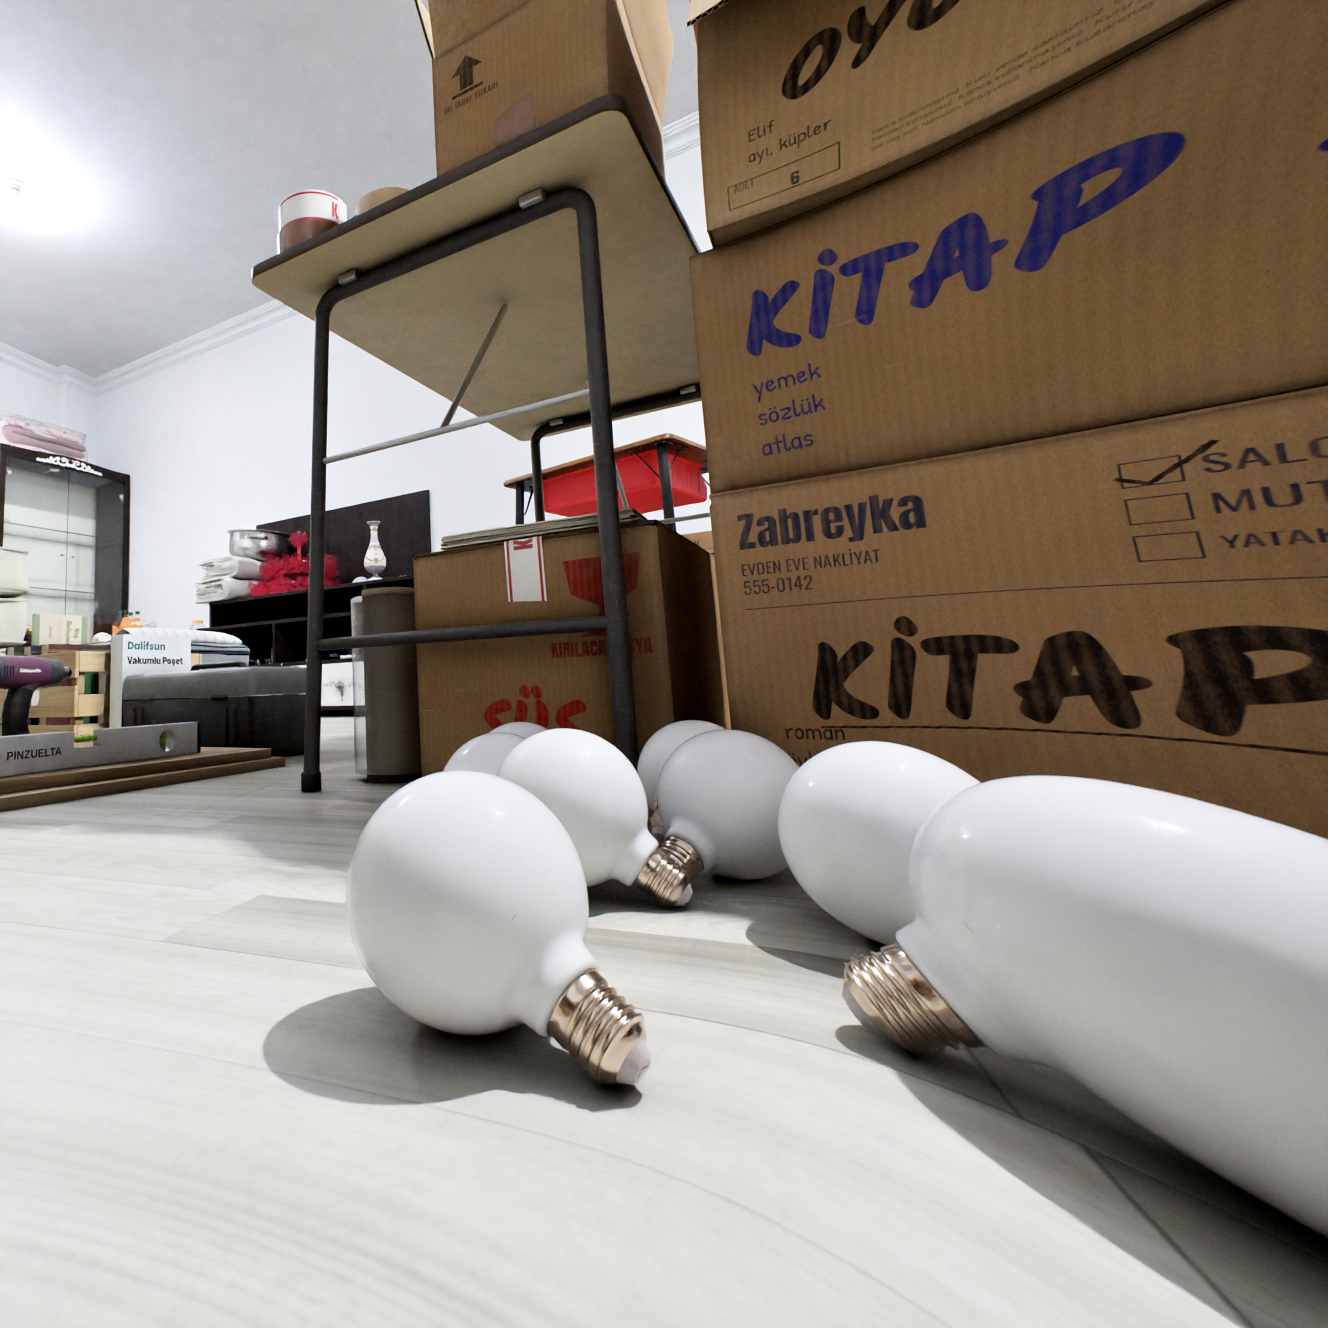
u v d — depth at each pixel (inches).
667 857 17.34
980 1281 8.02
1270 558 21.16
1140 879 9.45
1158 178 23.35
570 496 103.48
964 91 25.21
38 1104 10.04
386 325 48.26
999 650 22.85
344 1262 7.26
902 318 25.55
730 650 26.89
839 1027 11.55
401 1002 10.63
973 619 23.18
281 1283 7.14
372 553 142.71
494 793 11.23
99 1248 7.76
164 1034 11.61
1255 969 9.04
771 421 27.62
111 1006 12.74
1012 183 24.69
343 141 134.59
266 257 169.53
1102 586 22.06
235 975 13.89
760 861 18.15
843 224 26.90
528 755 18.03
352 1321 6.81
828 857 14.18
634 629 31.89
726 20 29.10
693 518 59.76
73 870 22.88
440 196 35.81
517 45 34.30
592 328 33.17
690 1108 9.37
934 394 24.79
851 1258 7.80
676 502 103.58
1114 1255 8.82
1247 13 23.50
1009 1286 8.08
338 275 42.29
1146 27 23.89
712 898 17.76
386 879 10.61
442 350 52.10
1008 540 22.97
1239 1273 9.22
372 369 172.84
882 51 26.45
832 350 26.66
